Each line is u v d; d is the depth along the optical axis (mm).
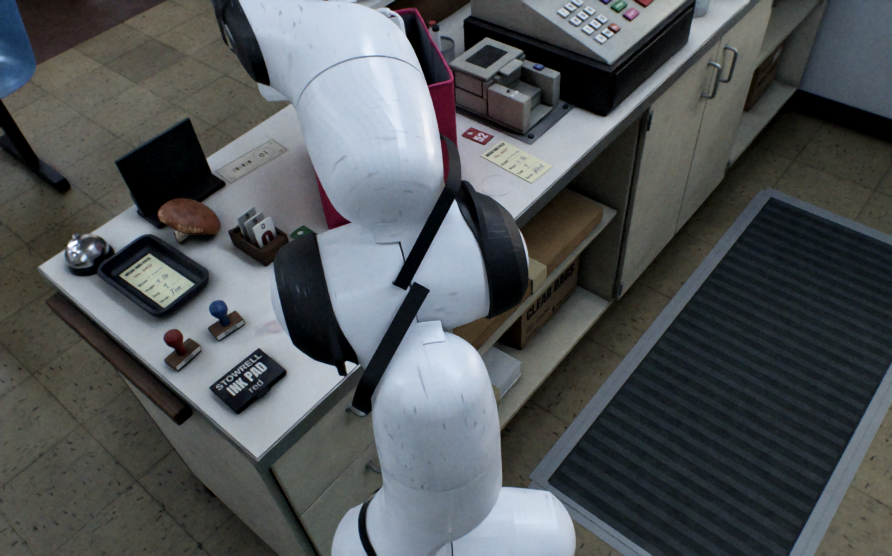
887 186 2694
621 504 1941
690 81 1843
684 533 1878
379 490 730
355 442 1322
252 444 1101
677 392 2162
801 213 2626
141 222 1459
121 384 2320
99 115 3358
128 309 1303
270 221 1327
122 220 1466
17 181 3066
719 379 2181
